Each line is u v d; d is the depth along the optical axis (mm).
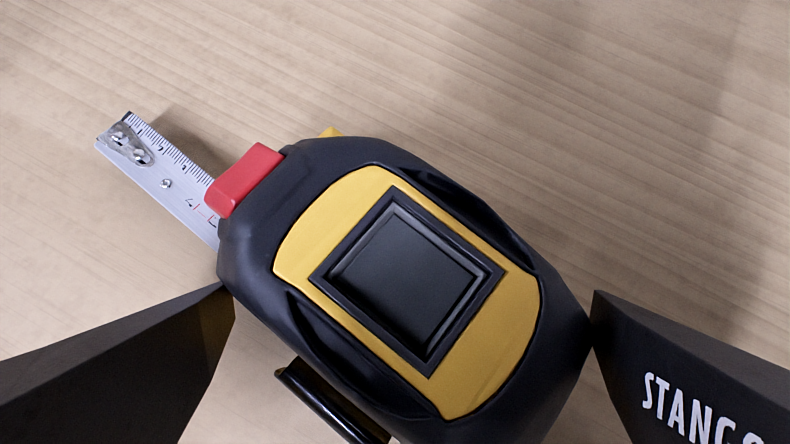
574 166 167
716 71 187
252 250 78
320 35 181
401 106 172
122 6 180
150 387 74
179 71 171
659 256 156
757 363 62
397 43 182
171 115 164
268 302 75
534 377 75
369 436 87
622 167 168
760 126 179
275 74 173
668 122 177
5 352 132
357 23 185
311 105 169
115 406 67
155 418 75
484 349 74
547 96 178
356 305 76
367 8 188
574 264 153
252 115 166
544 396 76
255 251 78
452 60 181
